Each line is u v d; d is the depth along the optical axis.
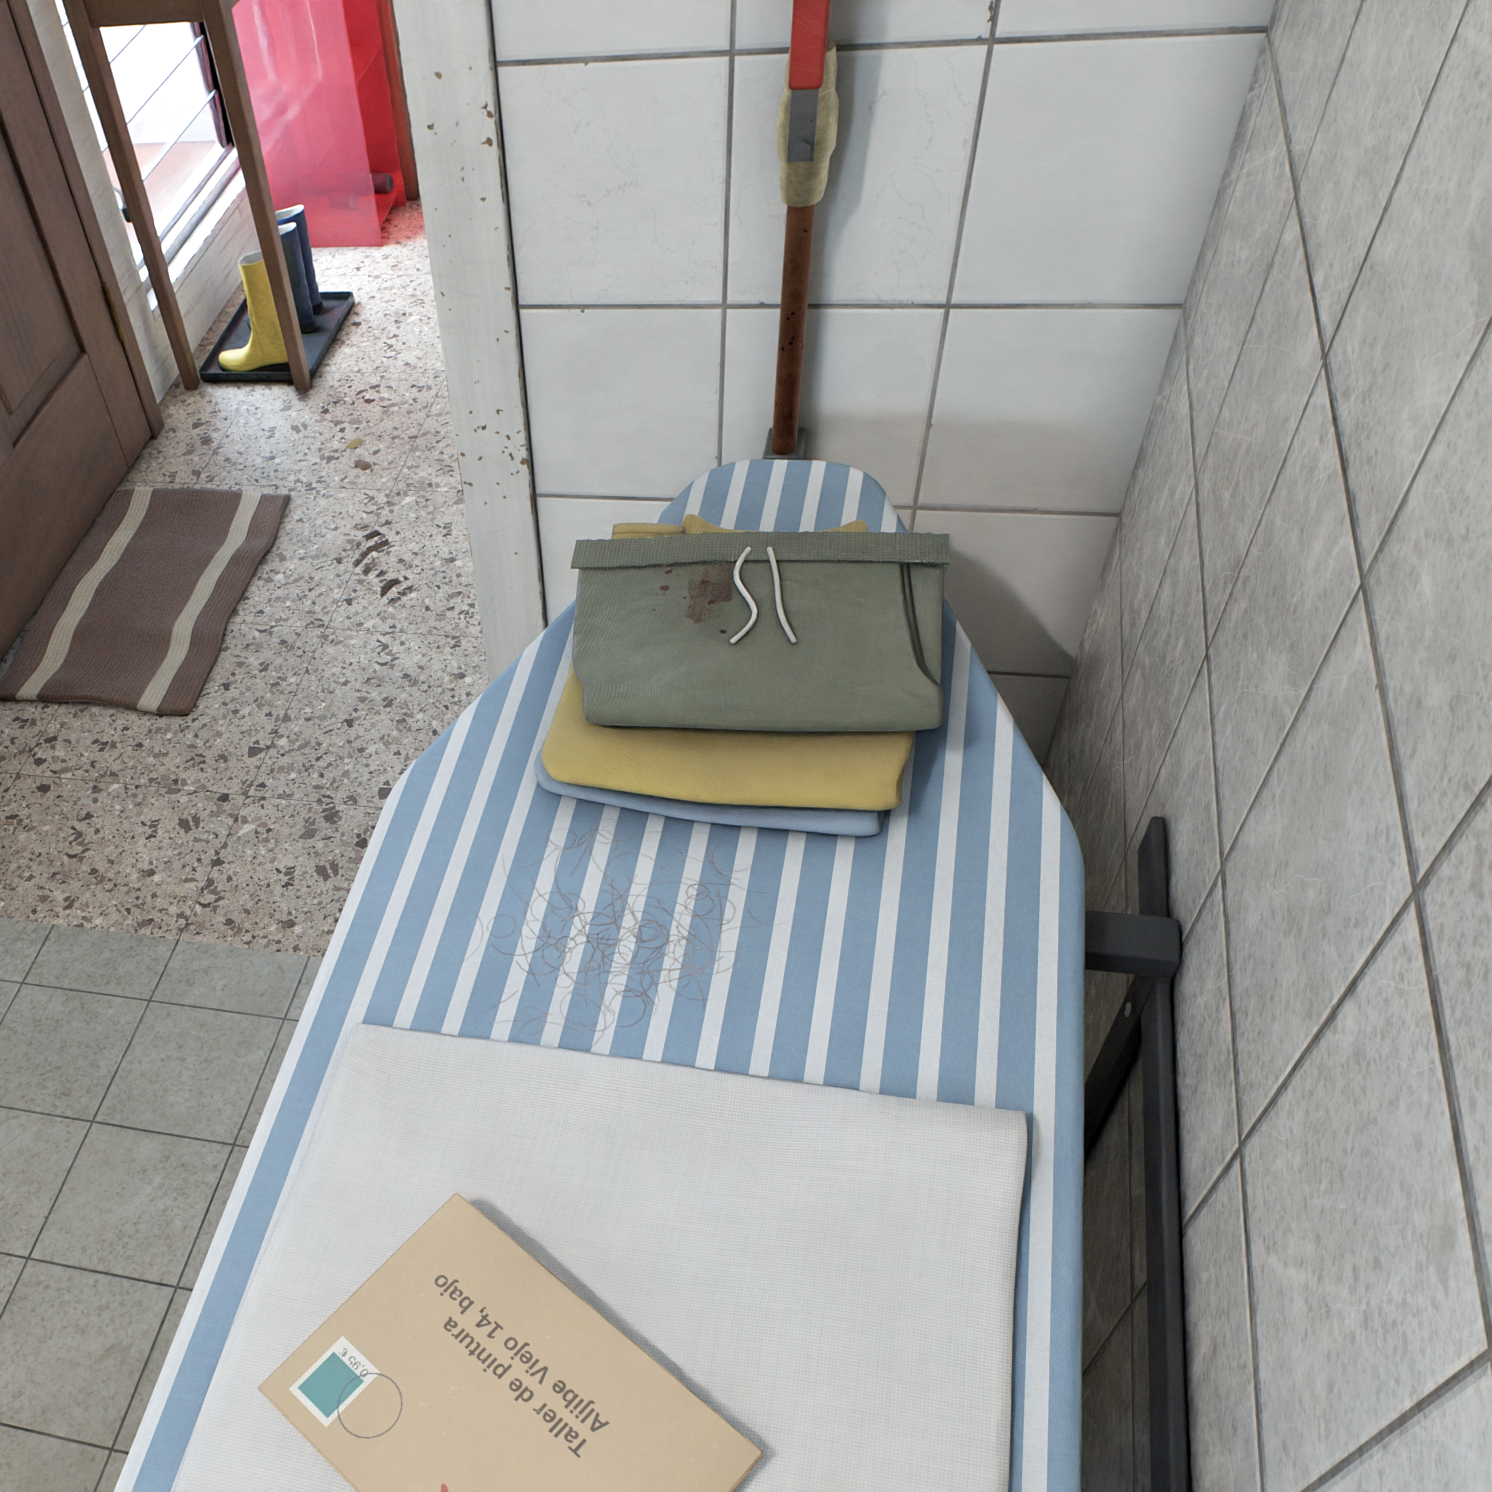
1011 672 1.113
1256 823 0.558
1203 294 0.802
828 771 0.654
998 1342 0.505
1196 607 0.711
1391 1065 0.397
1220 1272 0.522
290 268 2.699
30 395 2.266
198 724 2.136
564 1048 0.611
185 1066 1.746
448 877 0.681
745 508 0.826
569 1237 0.554
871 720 0.651
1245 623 0.615
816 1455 0.490
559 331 0.970
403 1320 0.530
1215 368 0.745
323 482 2.487
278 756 2.068
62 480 2.369
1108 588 0.982
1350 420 0.512
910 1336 0.511
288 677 2.175
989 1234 0.530
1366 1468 0.375
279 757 2.067
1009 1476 0.480
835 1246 0.537
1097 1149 0.762
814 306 0.913
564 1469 0.491
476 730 0.741
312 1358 0.527
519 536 1.112
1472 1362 0.327
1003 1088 0.571
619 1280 0.540
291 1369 0.526
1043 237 0.845
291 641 2.227
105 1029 1.799
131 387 2.540
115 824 2.027
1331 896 0.463
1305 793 0.504
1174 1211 0.580
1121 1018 0.705
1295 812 0.512
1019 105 0.791
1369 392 0.496
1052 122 0.794
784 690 0.672
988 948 0.614
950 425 0.957
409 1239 0.547
